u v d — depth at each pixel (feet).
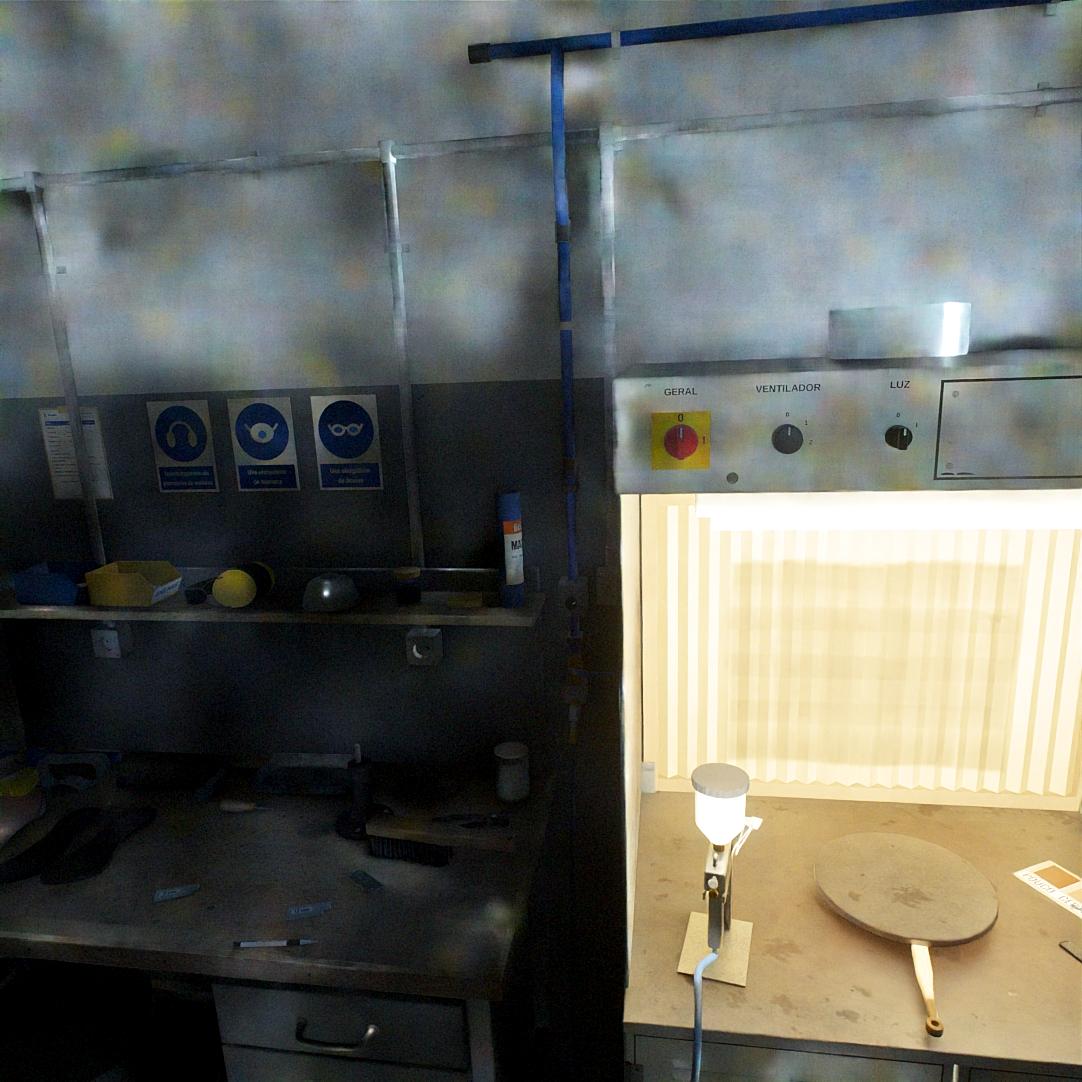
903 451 3.003
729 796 3.864
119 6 5.416
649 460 3.161
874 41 4.780
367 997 4.394
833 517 3.354
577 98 5.108
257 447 6.021
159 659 6.621
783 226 5.099
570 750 5.766
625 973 3.912
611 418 5.457
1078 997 3.773
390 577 5.830
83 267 5.904
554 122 4.980
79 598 5.833
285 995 4.474
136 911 4.738
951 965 3.995
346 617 5.380
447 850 5.010
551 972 6.756
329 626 6.298
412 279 5.547
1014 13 4.638
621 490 3.207
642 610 5.455
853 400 2.988
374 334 5.682
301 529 6.135
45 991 5.855
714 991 3.895
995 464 2.961
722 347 5.333
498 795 5.732
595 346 5.462
